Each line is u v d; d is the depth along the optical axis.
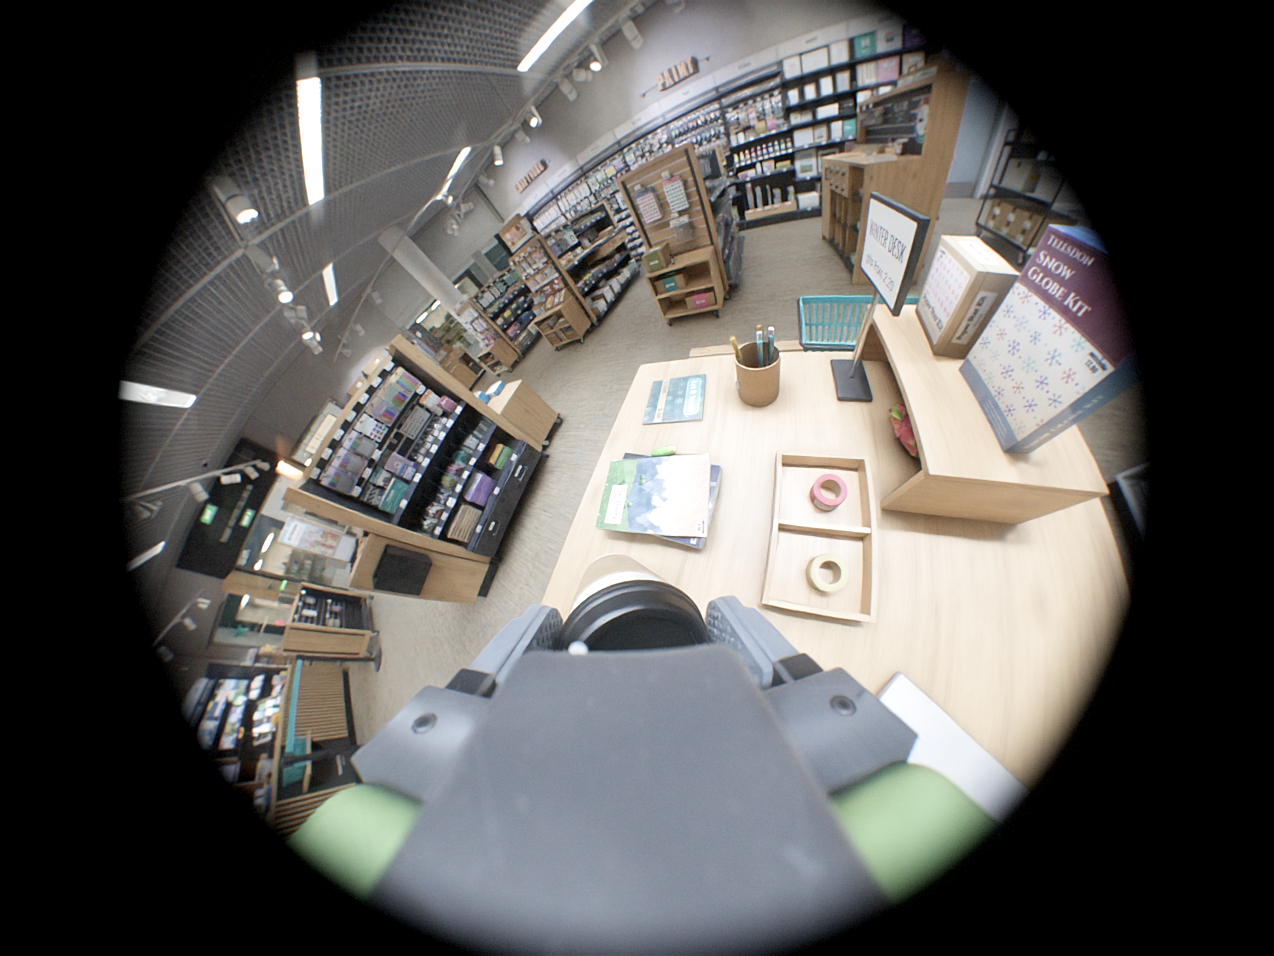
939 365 0.193
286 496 0.532
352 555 0.892
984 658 0.107
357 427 0.886
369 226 1.962
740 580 0.315
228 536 1.543
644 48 1.146
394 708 1.266
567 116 2.083
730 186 2.620
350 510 0.780
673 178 1.132
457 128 1.505
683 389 0.557
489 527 1.397
